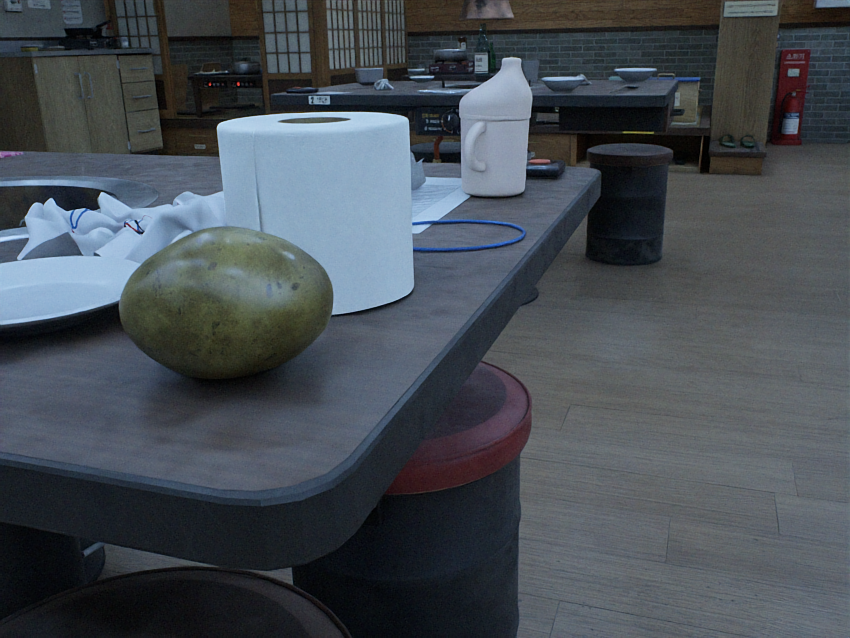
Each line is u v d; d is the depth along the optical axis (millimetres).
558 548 1460
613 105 2206
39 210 640
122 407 360
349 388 375
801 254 3359
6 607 907
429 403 392
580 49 7106
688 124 5342
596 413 1982
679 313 2679
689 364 2264
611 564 1413
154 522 302
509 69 783
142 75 6161
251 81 6382
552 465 1745
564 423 1934
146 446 324
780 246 3490
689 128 5268
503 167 800
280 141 439
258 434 332
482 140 792
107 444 327
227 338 352
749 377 2170
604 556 1435
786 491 1627
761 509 1569
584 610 1302
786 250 3424
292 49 5995
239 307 351
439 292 514
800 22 6509
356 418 345
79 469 309
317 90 2563
